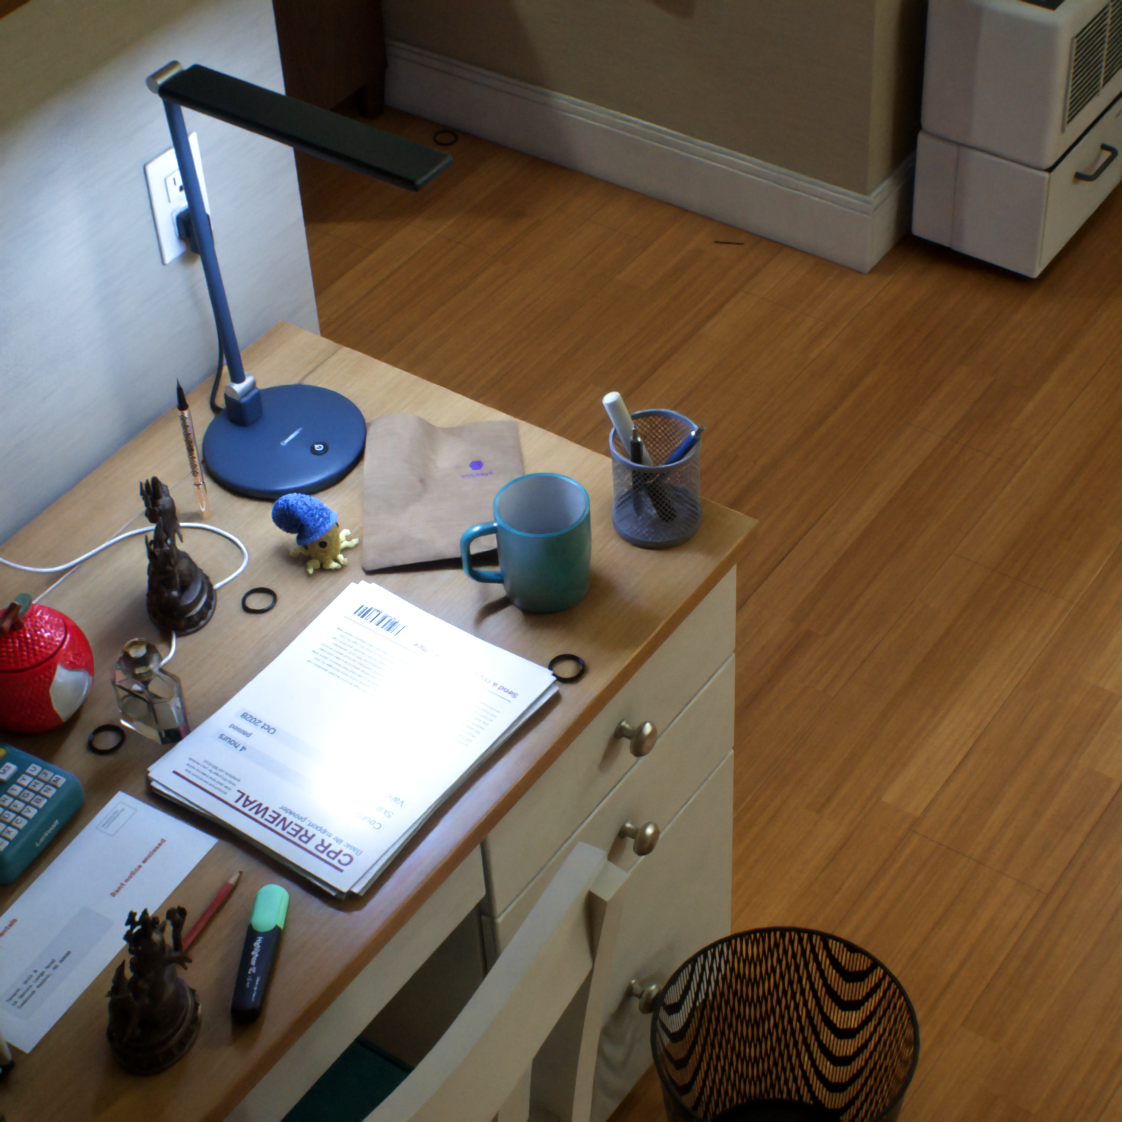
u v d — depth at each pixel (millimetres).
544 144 3792
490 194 3745
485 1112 1463
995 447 3208
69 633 1821
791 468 3194
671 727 2056
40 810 1741
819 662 2909
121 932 1694
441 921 1802
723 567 1979
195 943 1685
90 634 1938
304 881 1725
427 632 1905
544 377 3373
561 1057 1687
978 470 3173
